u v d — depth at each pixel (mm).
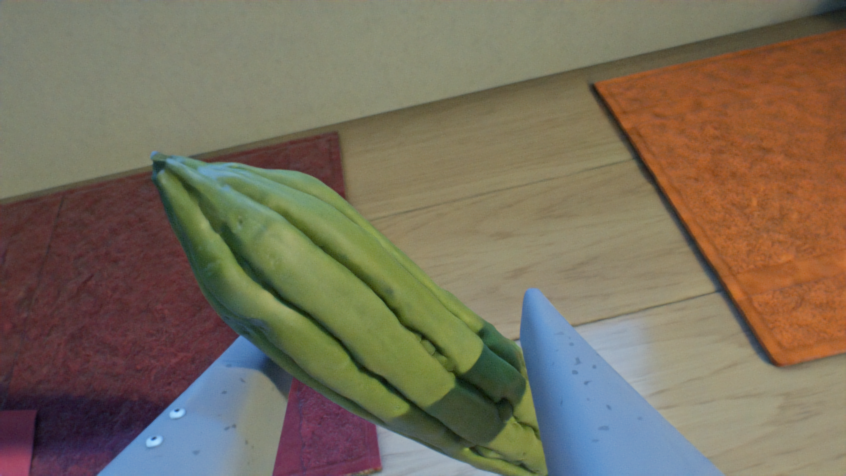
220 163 101
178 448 98
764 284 389
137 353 415
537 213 458
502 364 138
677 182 455
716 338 373
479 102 555
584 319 394
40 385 408
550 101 543
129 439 374
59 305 453
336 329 104
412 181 498
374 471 347
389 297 111
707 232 422
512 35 535
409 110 560
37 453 376
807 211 422
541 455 158
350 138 544
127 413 386
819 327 365
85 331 434
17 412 386
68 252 488
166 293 448
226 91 520
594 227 443
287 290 97
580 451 99
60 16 449
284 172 105
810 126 476
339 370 111
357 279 105
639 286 405
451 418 130
